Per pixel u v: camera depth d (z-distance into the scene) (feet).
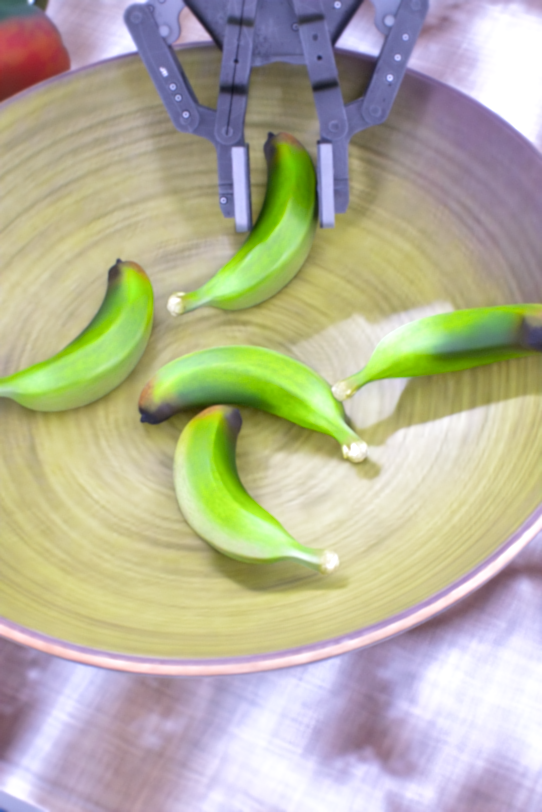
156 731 1.790
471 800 1.716
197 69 2.179
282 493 1.937
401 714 1.785
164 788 1.746
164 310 2.133
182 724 1.793
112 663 1.581
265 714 1.795
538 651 1.825
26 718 1.809
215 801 1.733
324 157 2.047
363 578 1.774
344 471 1.946
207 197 2.198
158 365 2.084
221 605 1.776
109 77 2.161
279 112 2.189
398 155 2.139
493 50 2.485
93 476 1.959
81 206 2.169
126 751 1.776
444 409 1.963
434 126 2.104
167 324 2.121
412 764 1.747
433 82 2.091
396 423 1.978
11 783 1.759
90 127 2.172
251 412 2.032
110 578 1.817
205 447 1.888
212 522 1.807
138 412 2.036
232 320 2.123
